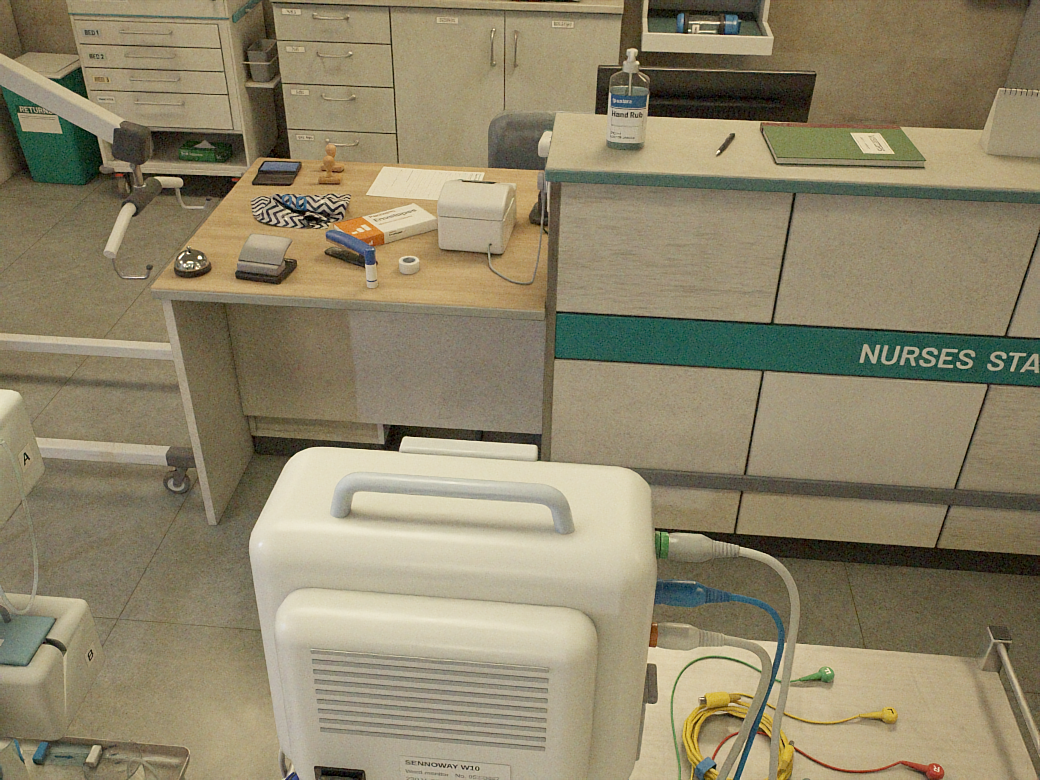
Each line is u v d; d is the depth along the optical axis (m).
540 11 3.950
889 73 4.465
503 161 3.013
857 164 2.055
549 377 2.365
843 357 2.266
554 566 0.638
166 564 2.621
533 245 2.513
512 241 2.531
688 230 2.129
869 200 2.055
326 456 0.720
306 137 4.327
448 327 2.669
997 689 1.246
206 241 2.513
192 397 2.519
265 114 4.599
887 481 2.444
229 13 4.075
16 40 4.726
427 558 0.644
